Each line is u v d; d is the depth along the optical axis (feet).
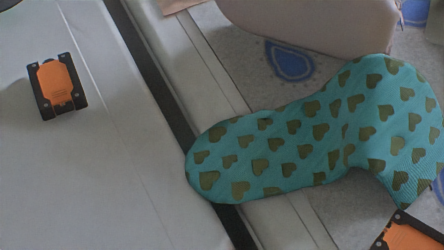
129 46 2.819
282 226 1.963
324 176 1.993
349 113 1.962
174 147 2.153
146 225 1.998
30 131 2.200
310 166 2.021
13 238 1.987
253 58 2.291
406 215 1.883
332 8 2.102
